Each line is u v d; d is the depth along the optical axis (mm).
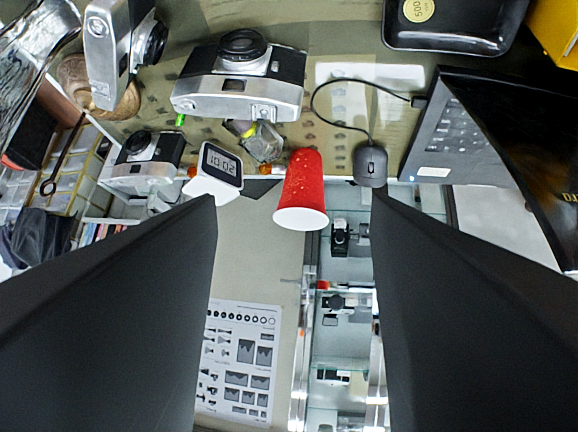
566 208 96
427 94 255
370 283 879
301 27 209
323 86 270
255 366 1447
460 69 212
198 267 56
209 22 206
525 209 1291
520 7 130
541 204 100
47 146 1542
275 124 346
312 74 262
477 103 170
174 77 272
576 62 120
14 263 1512
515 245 1229
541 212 97
